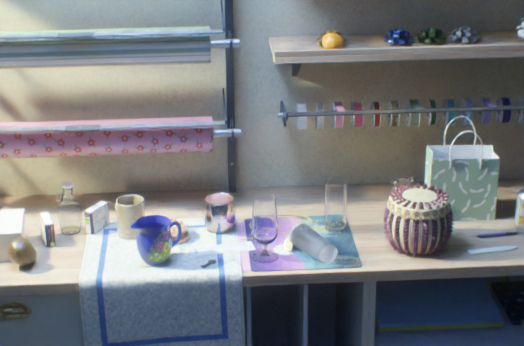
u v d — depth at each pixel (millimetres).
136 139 3335
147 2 3355
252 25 3405
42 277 3061
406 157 3614
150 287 3048
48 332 3116
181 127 3310
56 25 3364
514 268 3113
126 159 3550
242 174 3598
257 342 3827
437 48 3242
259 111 3517
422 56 3249
